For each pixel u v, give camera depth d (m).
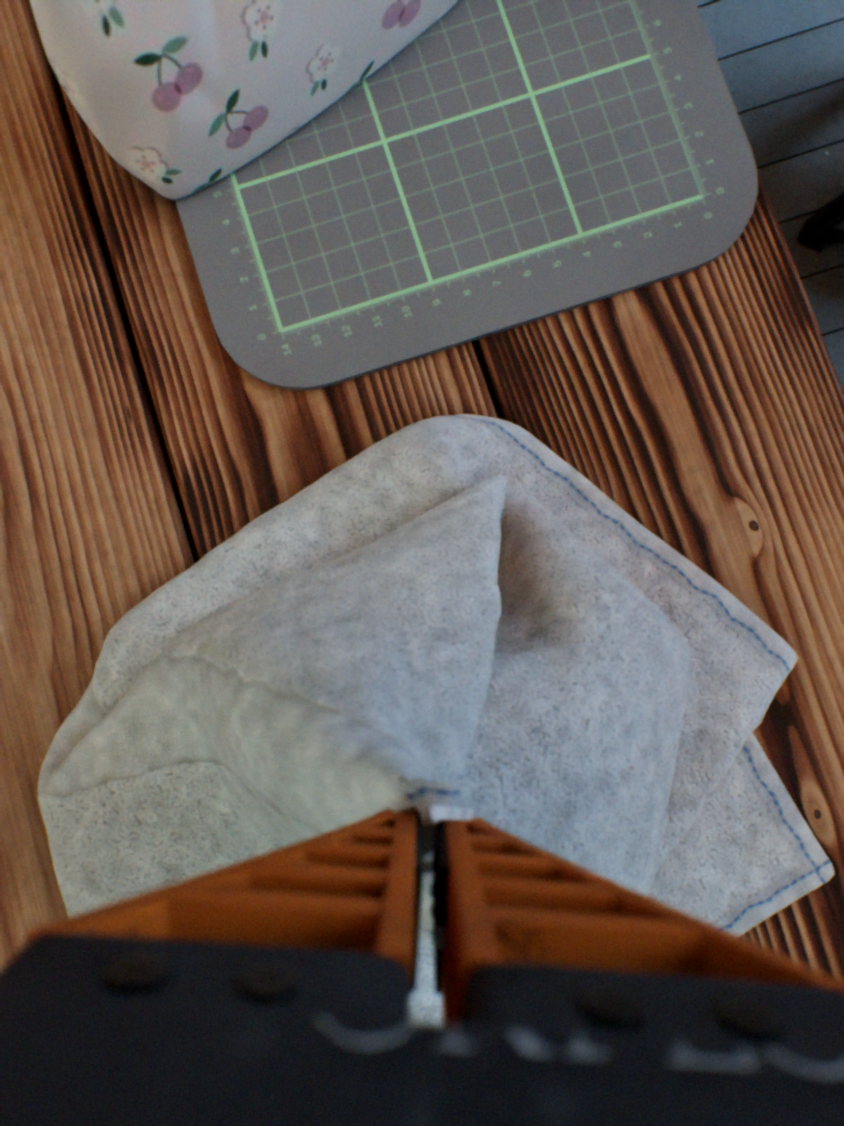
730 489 0.242
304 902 0.077
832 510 0.240
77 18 0.188
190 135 0.225
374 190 0.251
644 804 0.195
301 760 0.147
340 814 0.141
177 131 0.221
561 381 0.247
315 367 0.246
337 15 0.221
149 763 0.214
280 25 0.212
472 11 0.257
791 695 0.235
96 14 0.188
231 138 0.235
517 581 0.213
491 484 0.213
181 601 0.229
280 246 0.250
